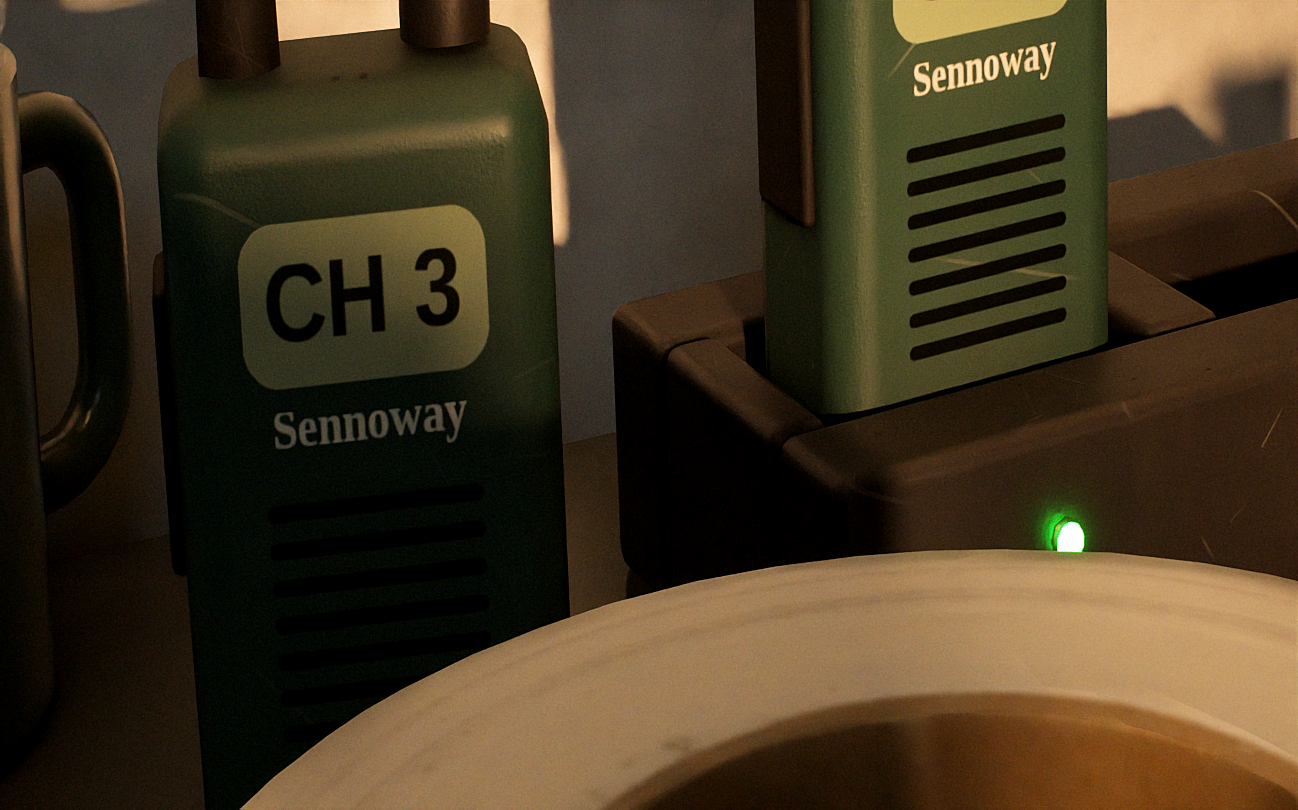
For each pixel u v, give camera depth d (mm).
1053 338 579
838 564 361
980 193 566
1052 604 348
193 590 491
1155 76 777
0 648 587
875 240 559
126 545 678
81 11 676
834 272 561
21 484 590
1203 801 320
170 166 473
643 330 601
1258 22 785
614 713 332
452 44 482
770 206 577
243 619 488
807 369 573
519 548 492
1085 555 360
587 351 737
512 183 478
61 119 628
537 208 481
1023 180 569
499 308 482
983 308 571
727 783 323
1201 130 786
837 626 346
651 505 606
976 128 563
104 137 639
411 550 489
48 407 692
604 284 735
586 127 725
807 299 569
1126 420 558
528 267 482
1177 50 778
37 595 599
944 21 555
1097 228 579
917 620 346
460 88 476
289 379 480
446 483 487
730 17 732
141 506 705
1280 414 573
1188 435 565
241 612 488
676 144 734
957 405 561
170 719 610
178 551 493
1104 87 575
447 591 492
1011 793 330
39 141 623
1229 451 570
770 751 325
